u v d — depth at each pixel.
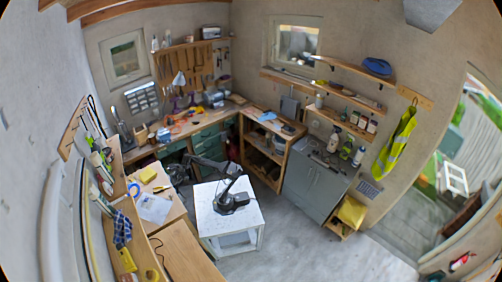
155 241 0.836
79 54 0.781
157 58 1.595
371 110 1.001
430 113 0.748
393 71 0.884
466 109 1.970
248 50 1.966
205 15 1.721
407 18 0.503
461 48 0.338
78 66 0.755
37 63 0.210
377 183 1.331
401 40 0.723
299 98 1.717
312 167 1.497
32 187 0.154
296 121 1.887
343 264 1.377
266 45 1.802
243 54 2.067
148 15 1.286
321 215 1.659
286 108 1.843
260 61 1.903
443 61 0.517
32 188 0.153
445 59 0.496
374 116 1.159
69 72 0.573
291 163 1.722
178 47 1.723
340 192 1.344
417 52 0.664
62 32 0.406
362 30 0.921
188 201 2.079
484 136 0.984
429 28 0.429
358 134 1.158
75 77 0.681
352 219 1.371
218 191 1.352
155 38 1.395
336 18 1.025
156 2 1.198
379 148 1.216
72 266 0.176
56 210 0.192
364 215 1.447
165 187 1.162
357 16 0.888
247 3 1.594
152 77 1.714
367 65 0.894
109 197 0.614
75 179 0.395
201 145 1.989
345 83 1.254
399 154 0.979
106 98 1.417
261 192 2.224
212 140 2.072
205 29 1.697
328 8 1.023
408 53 0.726
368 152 1.321
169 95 1.951
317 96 1.410
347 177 1.304
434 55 0.561
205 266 0.757
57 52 0.384
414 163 0.967
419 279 0.863
